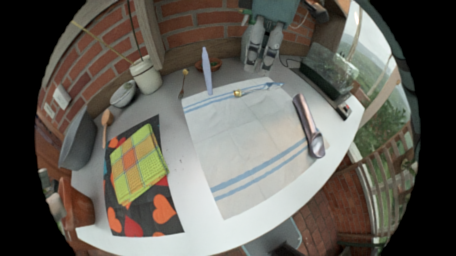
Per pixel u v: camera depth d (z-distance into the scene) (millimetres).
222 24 311
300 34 422
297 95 250
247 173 182
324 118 254
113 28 108
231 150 206
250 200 160
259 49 120
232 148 208
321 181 165
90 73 154
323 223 655
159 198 156
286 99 286
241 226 138
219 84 321
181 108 270
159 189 165
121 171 166
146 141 207
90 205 90
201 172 187
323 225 641
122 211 126
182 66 388
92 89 205
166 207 149
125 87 272
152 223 128
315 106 279
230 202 160
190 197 163
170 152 207
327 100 297
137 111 275
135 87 287
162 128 238
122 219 116
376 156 241
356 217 335
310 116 212
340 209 578
